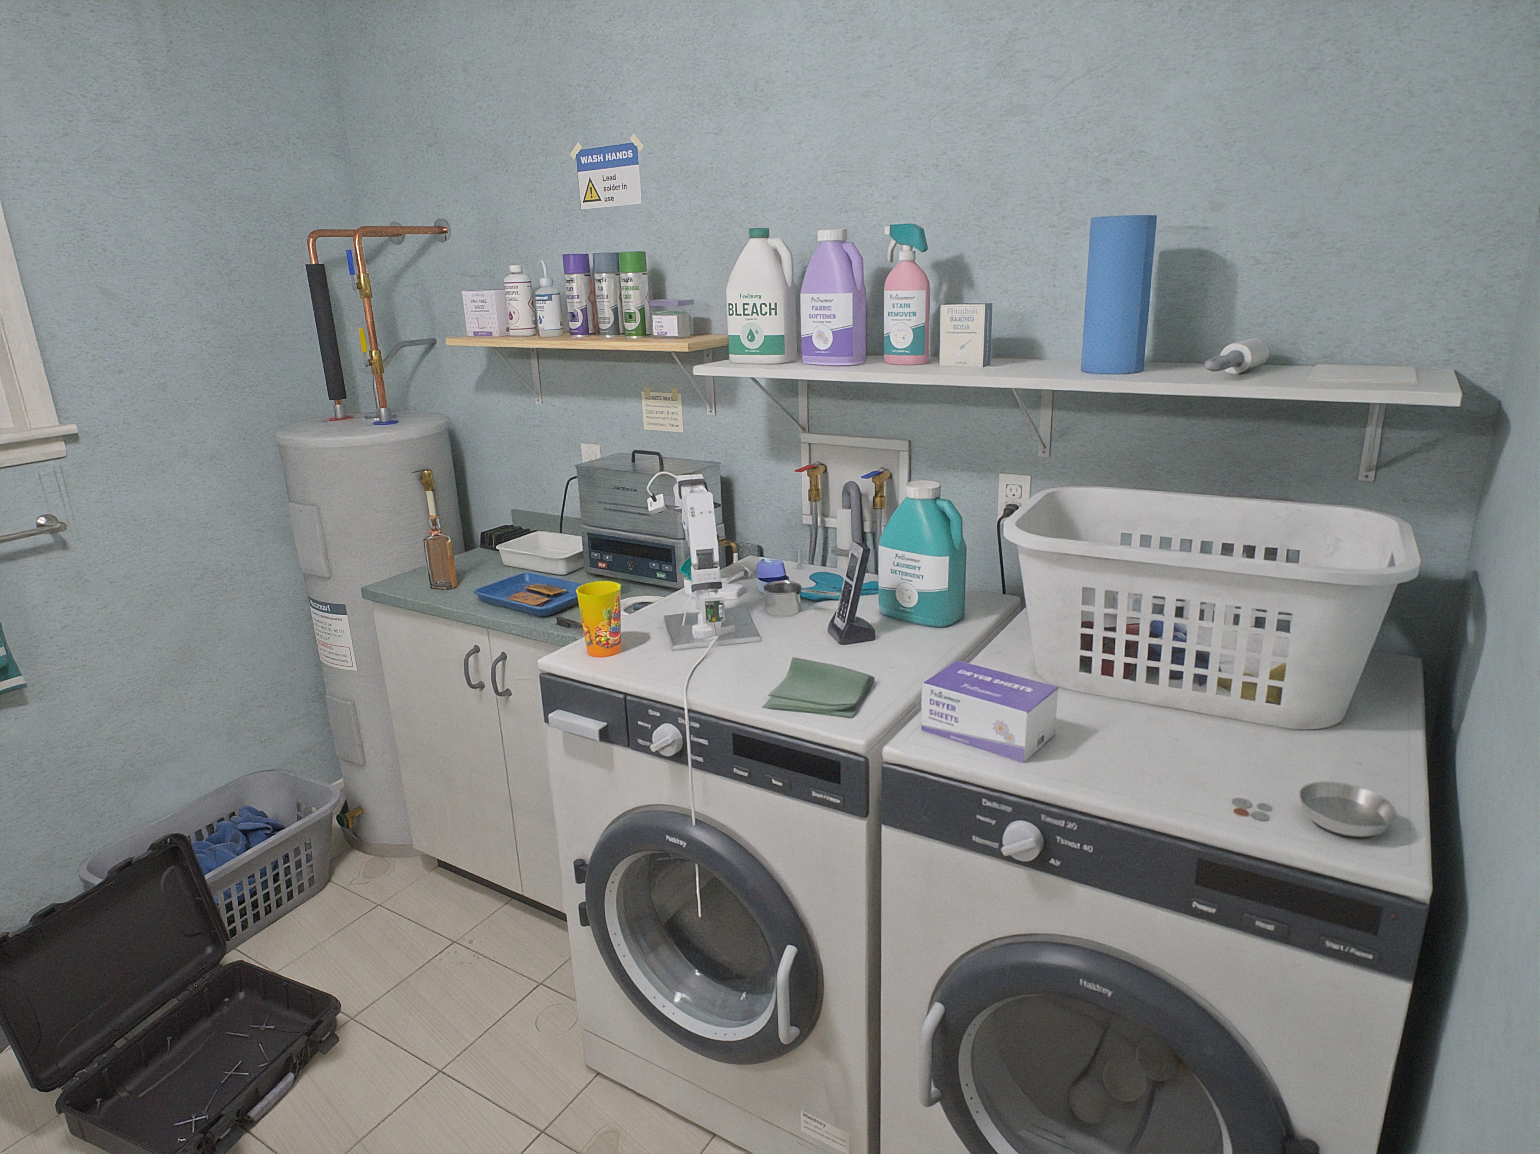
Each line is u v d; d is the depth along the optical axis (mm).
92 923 2093
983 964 1412
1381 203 1611
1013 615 2010
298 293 2815
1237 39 1652
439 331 2898
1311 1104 1241
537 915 2625
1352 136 1606
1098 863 1301
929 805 1420
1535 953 789
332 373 2737
